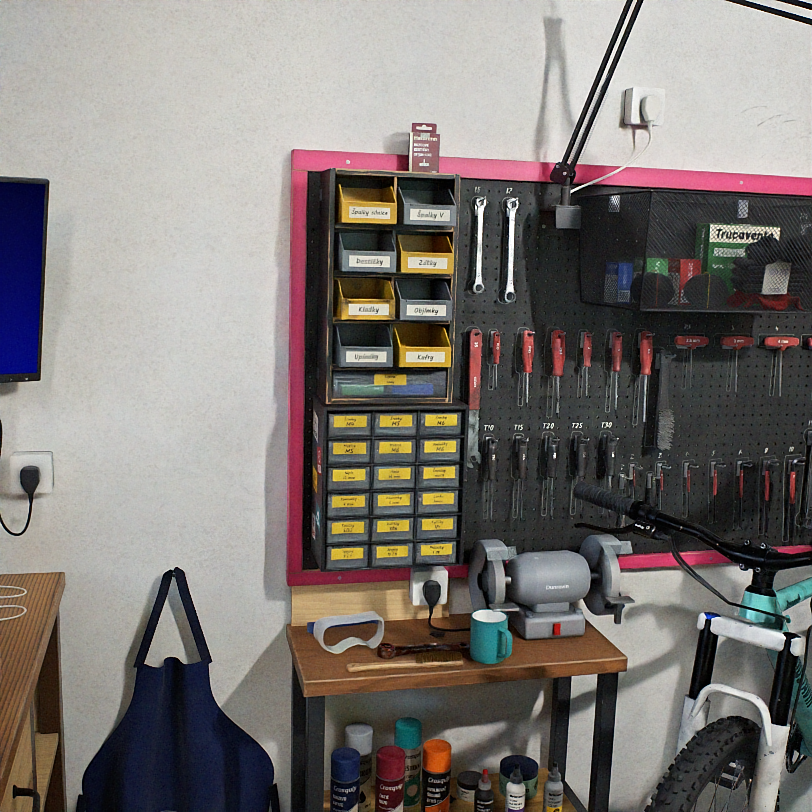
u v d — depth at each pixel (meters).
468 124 2.224
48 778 1.995
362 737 2.260
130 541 2.199
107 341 2.118
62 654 2.204
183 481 2.205
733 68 2.351
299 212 2.133
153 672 2.204
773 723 1.547
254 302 2.178
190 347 2.161
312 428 2.232
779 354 2.481
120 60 2.033
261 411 2.220
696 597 2.565
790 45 2.376
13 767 1.517
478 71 2.210
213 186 2.117
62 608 2.187
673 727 2.615
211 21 2.062
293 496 2.232
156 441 2.177
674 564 2.492
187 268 2.132
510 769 2.374
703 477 2.487
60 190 2.047
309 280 2.176
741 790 2.702
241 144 2.117
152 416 2.166
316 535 2.184
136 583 2.217
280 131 2.131
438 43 2.179
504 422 2.337
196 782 2.246
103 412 2.140
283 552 2.286
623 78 2.291
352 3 2.122
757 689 2.658
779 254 2.058
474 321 2.280
